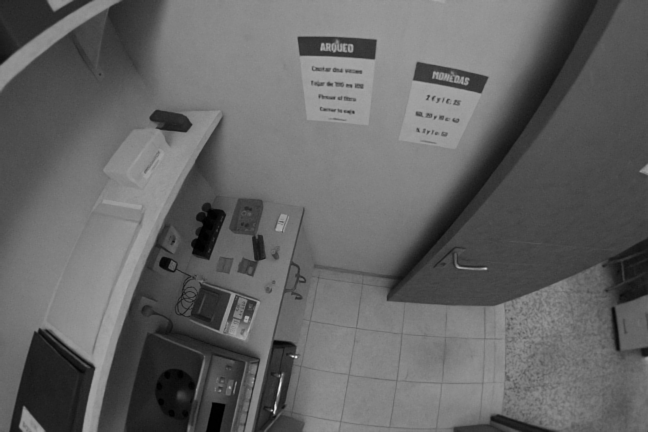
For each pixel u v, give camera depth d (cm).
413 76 48.8
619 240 55.9
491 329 153.8
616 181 36.0
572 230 56.9
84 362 31.2
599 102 24.3
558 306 154.2
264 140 76.5
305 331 163.8
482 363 142.3
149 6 38.8
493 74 42.8
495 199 52.2
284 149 78.9
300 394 141.8
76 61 36.0
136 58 51.6
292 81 56.0
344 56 47.9
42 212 35.8
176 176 53.0
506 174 44.8
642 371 103.4
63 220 41.6
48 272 37.5
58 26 17.3
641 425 78.1
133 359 64.6
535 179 43.4
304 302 158.0
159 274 79.9
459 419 124.3
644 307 103.5
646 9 10.5
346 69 50.7
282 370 117.4
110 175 48.1
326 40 45.3
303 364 152.2
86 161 46.4
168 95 63.5
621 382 106.1
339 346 157.6
